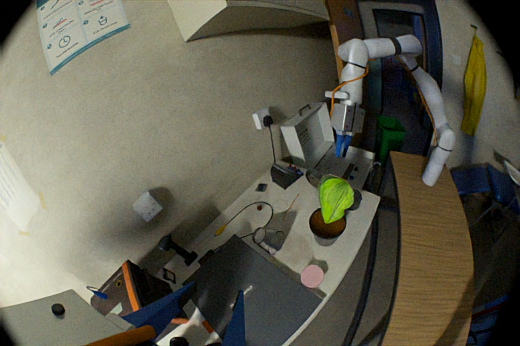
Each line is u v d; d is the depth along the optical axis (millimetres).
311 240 542
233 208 777
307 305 374
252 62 611
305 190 719
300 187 741
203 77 507
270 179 845
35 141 168
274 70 711
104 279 445
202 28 324
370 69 1839
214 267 557
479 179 382
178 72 439
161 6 262
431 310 184
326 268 451
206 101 557
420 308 219
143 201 489
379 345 225
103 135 351
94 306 285
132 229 513
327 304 835
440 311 154
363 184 770
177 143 544
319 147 1099
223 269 543
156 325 60
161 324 64
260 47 599
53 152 233
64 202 295
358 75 320
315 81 986
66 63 159
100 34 191
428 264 302
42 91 133
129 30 251
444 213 371
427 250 337
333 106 416
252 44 567
